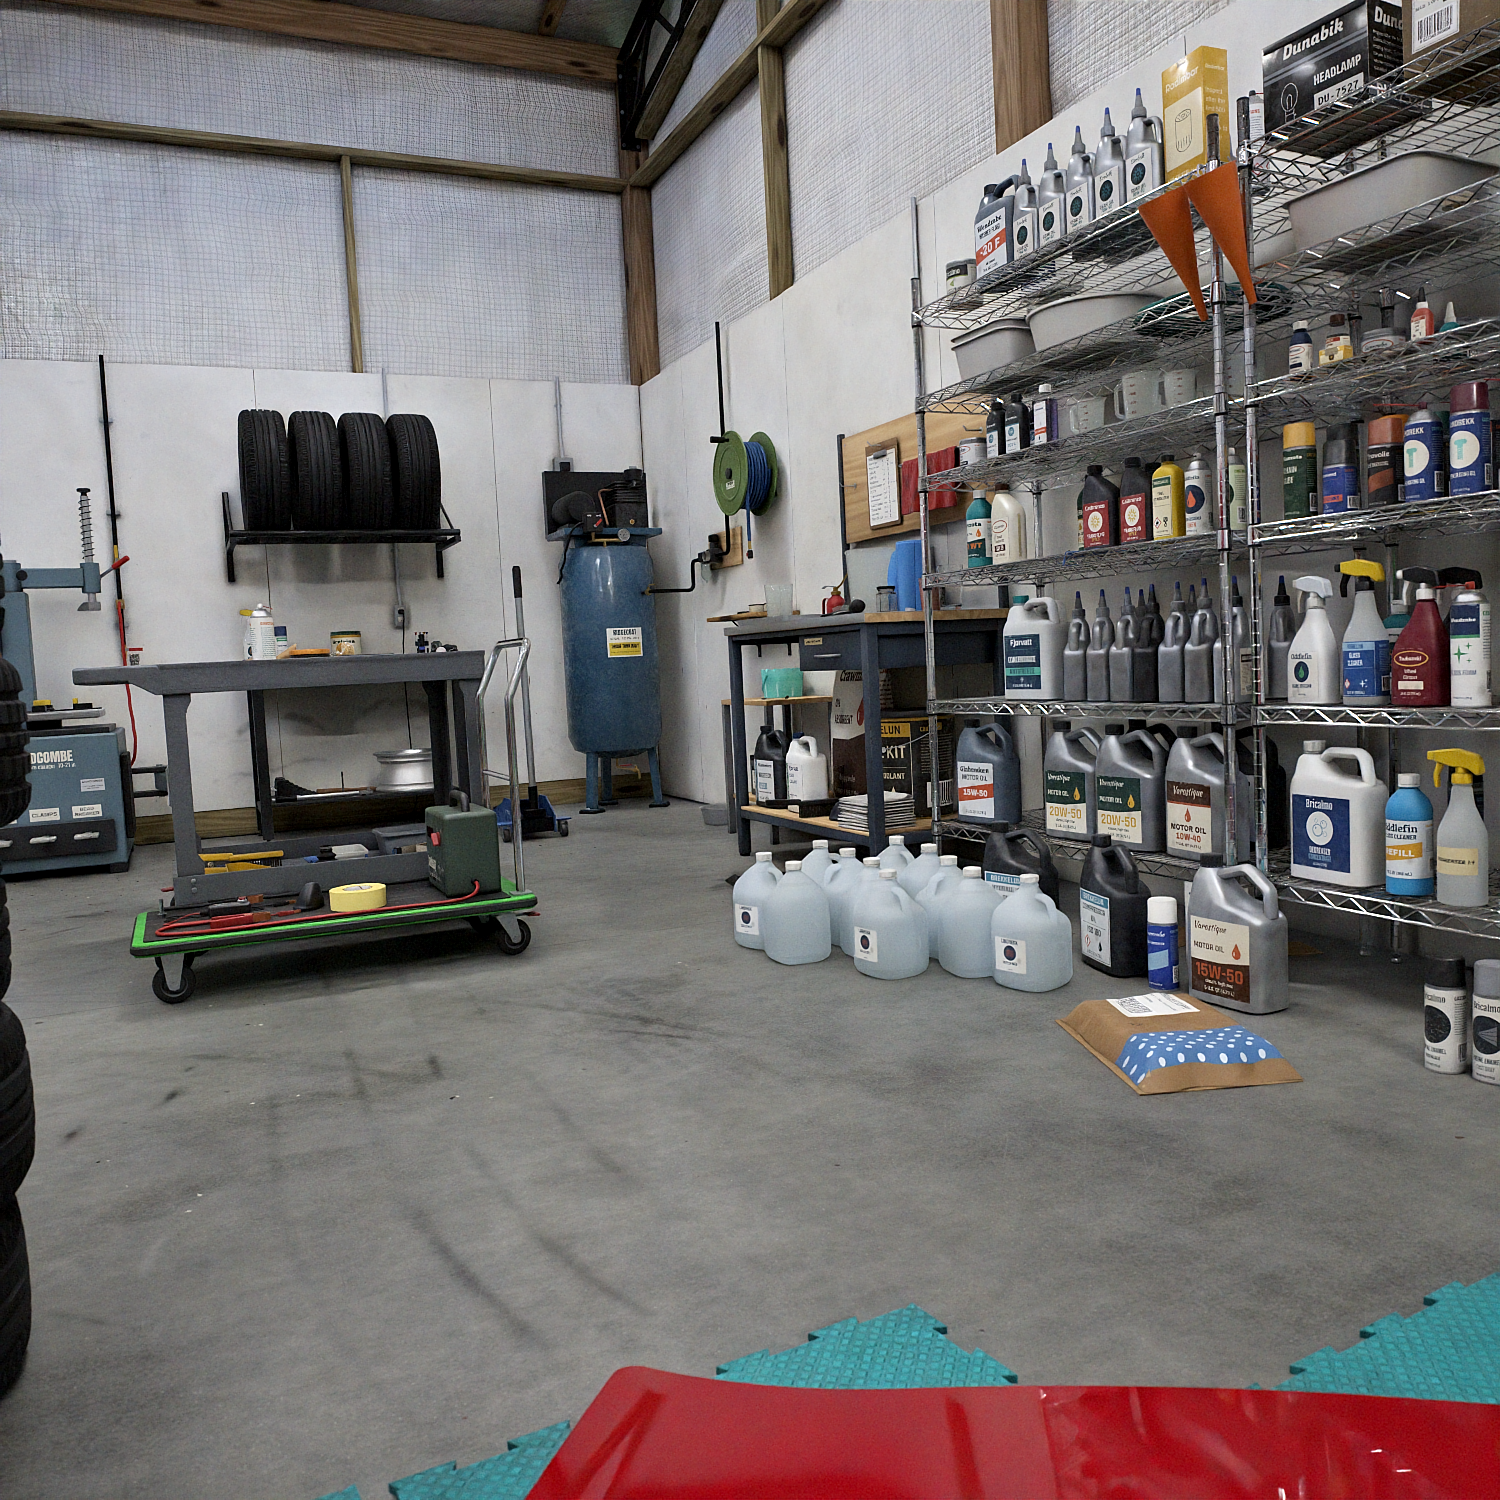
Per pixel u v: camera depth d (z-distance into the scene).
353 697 6.615
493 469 6.870
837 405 5.125
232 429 6.305
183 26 6.236
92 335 6.112
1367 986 2.682
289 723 6.486
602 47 7.014
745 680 6.159
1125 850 2.879
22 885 5.061
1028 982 2.762
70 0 5.906
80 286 6.093
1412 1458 1.028
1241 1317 1.399
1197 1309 1.422
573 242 7.130
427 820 3.541
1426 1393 1.221
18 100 5.941
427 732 6.786
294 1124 2.168
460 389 6.775
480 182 6.895
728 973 3.083
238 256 6.393
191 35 6.255
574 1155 1.973
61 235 6.039
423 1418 1.285
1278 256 3.070
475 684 3.808
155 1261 1.667
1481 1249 1.519
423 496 6.102
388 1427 1.272
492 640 6.912
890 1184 1.807
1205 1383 1.278
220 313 6.360
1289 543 2.678
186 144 6.243
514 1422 1.272
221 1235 1.739
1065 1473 1.053
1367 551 2.908
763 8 5.534
